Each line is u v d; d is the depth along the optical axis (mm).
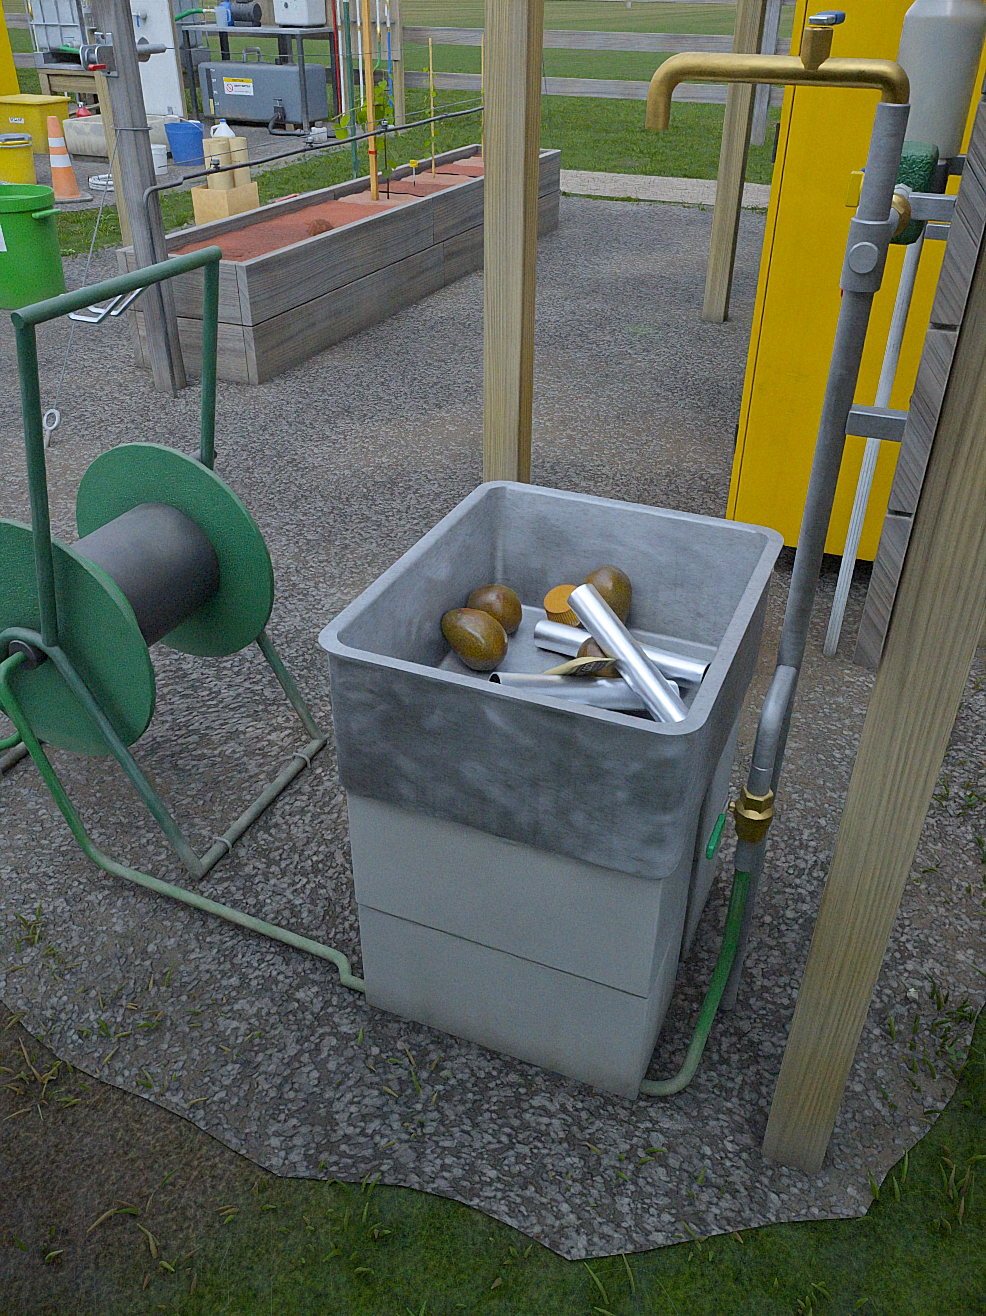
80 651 1555
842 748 1980
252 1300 1151
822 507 1066
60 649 1537
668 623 1507
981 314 747
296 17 9133
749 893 1356
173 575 1695
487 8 2027
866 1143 1310
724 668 1112
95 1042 1421
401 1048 1418
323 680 2150
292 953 1553
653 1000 1293
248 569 1772
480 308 4537
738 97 3959
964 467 803
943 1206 1216
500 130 2130
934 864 1724
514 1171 1275
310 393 3604
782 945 1576
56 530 2708
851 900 1049
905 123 882
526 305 2324
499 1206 1238
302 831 1773
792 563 2601
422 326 4298
